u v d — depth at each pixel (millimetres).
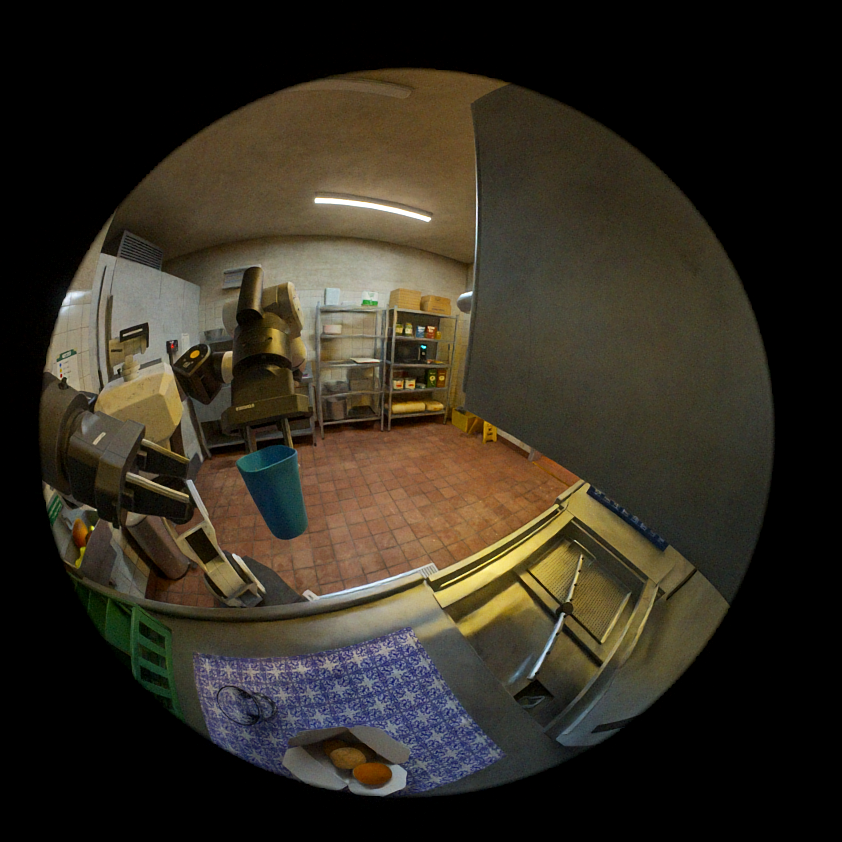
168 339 1184
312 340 2685
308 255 2110
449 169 786
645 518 86
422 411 3434
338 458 2505
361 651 276
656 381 77
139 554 533
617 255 70
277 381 237
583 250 93
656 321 65
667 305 52
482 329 222
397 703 175
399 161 727
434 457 2691
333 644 281
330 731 73
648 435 87
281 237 1807
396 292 2578
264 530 1413
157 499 85
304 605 335
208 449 2037
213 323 1917
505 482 2281
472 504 1948
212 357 429
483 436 3087
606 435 119
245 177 496
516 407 200
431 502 1953
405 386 3162
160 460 120
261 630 262
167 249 812
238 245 1574
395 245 2497
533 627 369
